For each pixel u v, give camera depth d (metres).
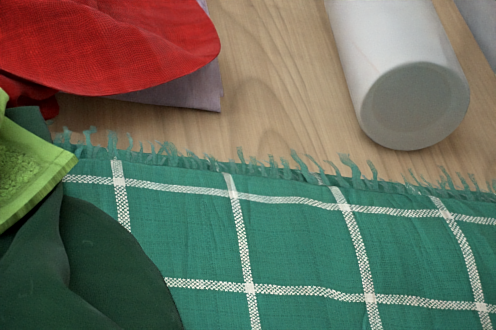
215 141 0.527
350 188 0.470
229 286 0.398
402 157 0.556
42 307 0.337
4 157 0.403
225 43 0.604
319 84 0.594
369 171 0.539
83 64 0.501
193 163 0.459
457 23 0.696
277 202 0.441
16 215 0.380
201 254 0.406
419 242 0.442
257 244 0.417
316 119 0.565
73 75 0.498
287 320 0.393
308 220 0.435
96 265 0.385
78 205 0.405
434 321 0.413
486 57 0.714
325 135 0.555
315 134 0.553
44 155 0.398
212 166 0.463
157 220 0.413
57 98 0.524
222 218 0.423
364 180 0.505
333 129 0.561
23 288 0.344
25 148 0.403
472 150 0.578
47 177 0.388
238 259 0.409
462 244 0.446
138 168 0.441
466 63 0.656
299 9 0.659
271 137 0.542
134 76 0.508
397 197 0.470
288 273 0.411
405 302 0.416
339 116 0.573
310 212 0.440
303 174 0.475
